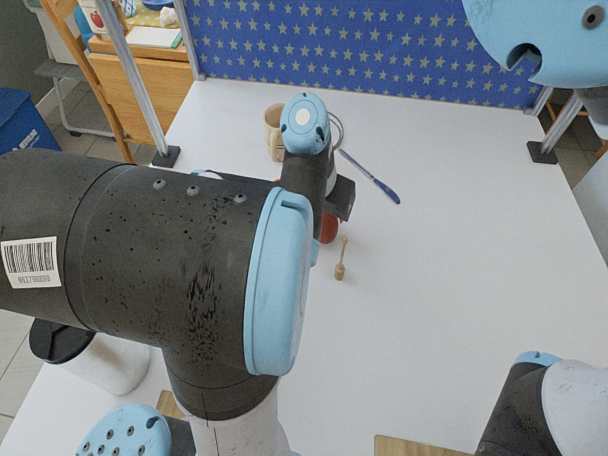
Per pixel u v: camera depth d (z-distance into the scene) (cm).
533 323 54.9
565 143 190.1
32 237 12.6
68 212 12.7
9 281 13.0
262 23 82.2
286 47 85.7
